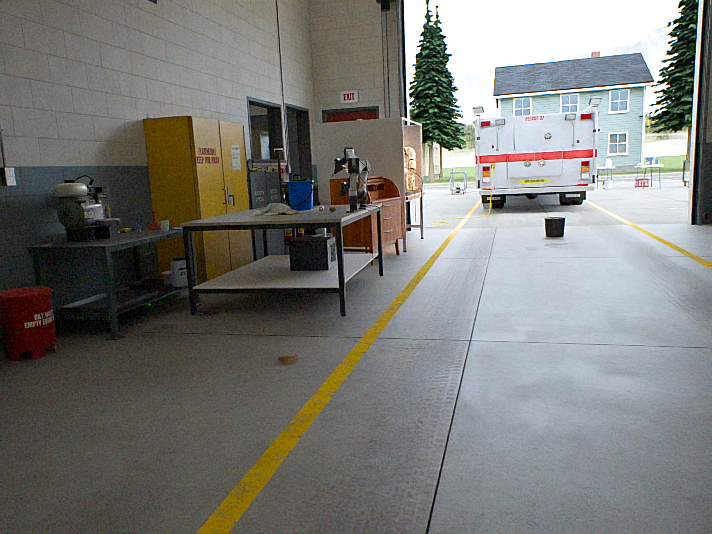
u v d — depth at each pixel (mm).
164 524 1918
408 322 4230
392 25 9809
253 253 6659
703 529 1774
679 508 1879
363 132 7620
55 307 4487
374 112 10269
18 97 4182
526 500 1950
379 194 7312
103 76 5033
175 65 6098
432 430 2488
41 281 4255
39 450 2502
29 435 2656
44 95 4408
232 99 7324
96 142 4937
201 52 6609
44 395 3144
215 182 5833
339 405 2798
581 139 12369
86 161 4820
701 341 3509
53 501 2098
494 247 7782
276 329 4216
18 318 3739
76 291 4698
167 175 5564
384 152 7588
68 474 2282
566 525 1812
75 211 4276
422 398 2834
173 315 4809
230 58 7285
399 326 4135
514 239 8487
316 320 4415
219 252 5901
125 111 5307
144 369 3479
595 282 5289
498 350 3504
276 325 4327
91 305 4503
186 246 4681
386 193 7451
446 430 2482
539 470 2133
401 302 4866
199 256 5620
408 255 7449
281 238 7545
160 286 5069
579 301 4614
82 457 2414
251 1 7893
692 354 3290
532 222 10711
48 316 3863
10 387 3299
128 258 5325
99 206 4516
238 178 6323
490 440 2376
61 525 1950
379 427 2540
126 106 5321
